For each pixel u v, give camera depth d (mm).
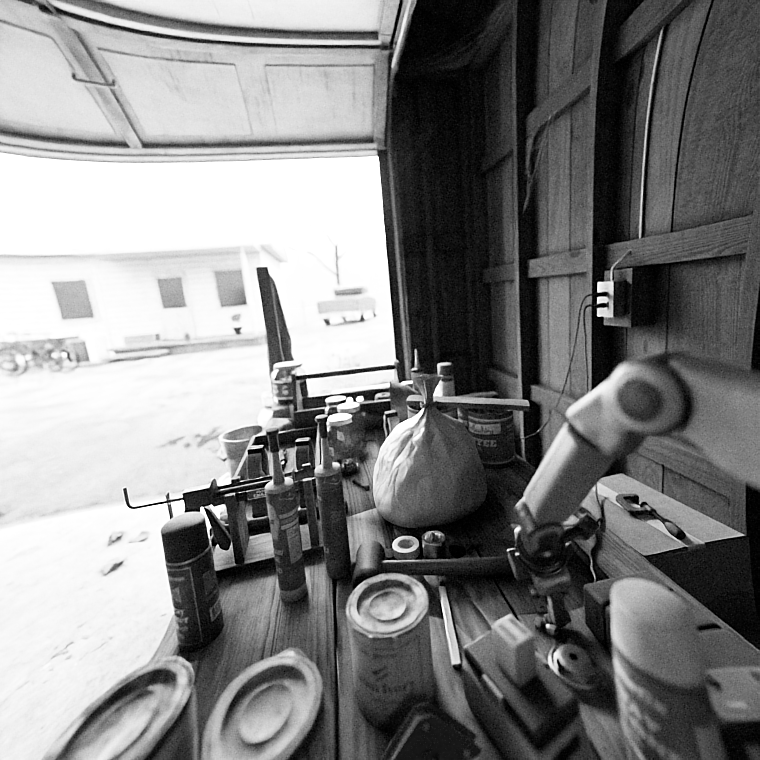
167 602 1839
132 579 2025
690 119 1274
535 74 2027
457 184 2796
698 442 332
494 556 815
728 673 508
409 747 453
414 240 2765
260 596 768
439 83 2674
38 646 1756
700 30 1266
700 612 576
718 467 1240
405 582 586
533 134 2046
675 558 1011
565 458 440
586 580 735
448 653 615
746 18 1176
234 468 2028
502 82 2355
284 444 1521
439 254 2854
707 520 1118
